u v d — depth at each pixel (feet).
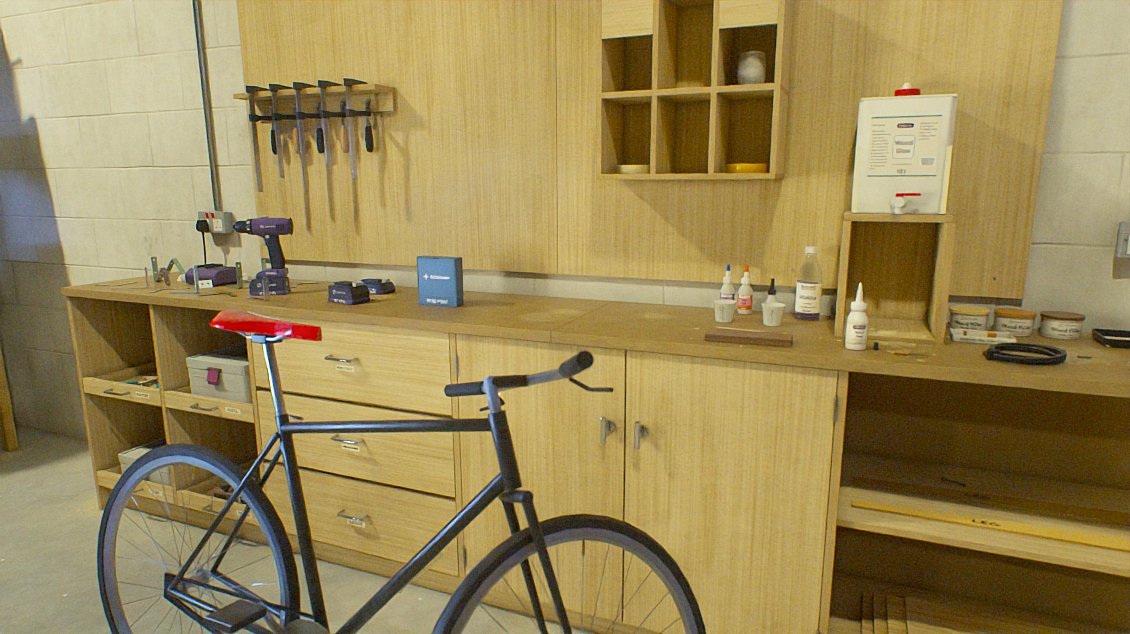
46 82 10.180
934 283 5.679
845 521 5.303
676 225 6.830
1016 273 5.776
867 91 5.955
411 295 7.693
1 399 10.769
